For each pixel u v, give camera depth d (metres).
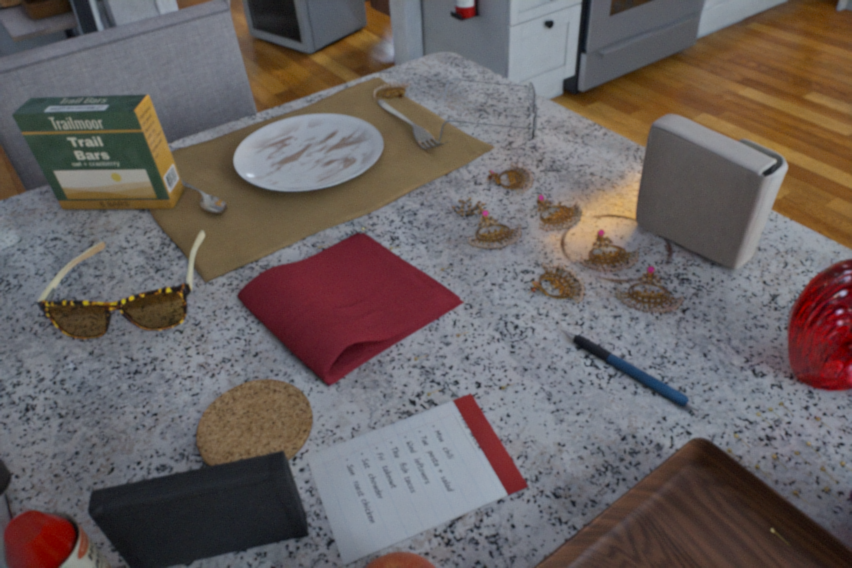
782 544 0.474
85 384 0.630
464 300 0.688
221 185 0.876
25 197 0.883
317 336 0.626
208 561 0.492
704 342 0.627
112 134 0.770
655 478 0.496
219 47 1.224
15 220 0.844
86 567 0.427
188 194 0.862
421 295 0.689
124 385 0.626
